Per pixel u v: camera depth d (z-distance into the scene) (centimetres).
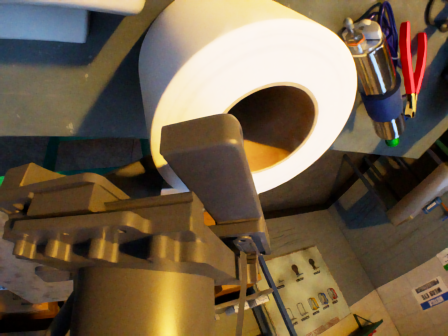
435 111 45.5
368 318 206.3
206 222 183.9
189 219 5.3
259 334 166.7
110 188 6.5
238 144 5.6
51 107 18.8
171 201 5.8
